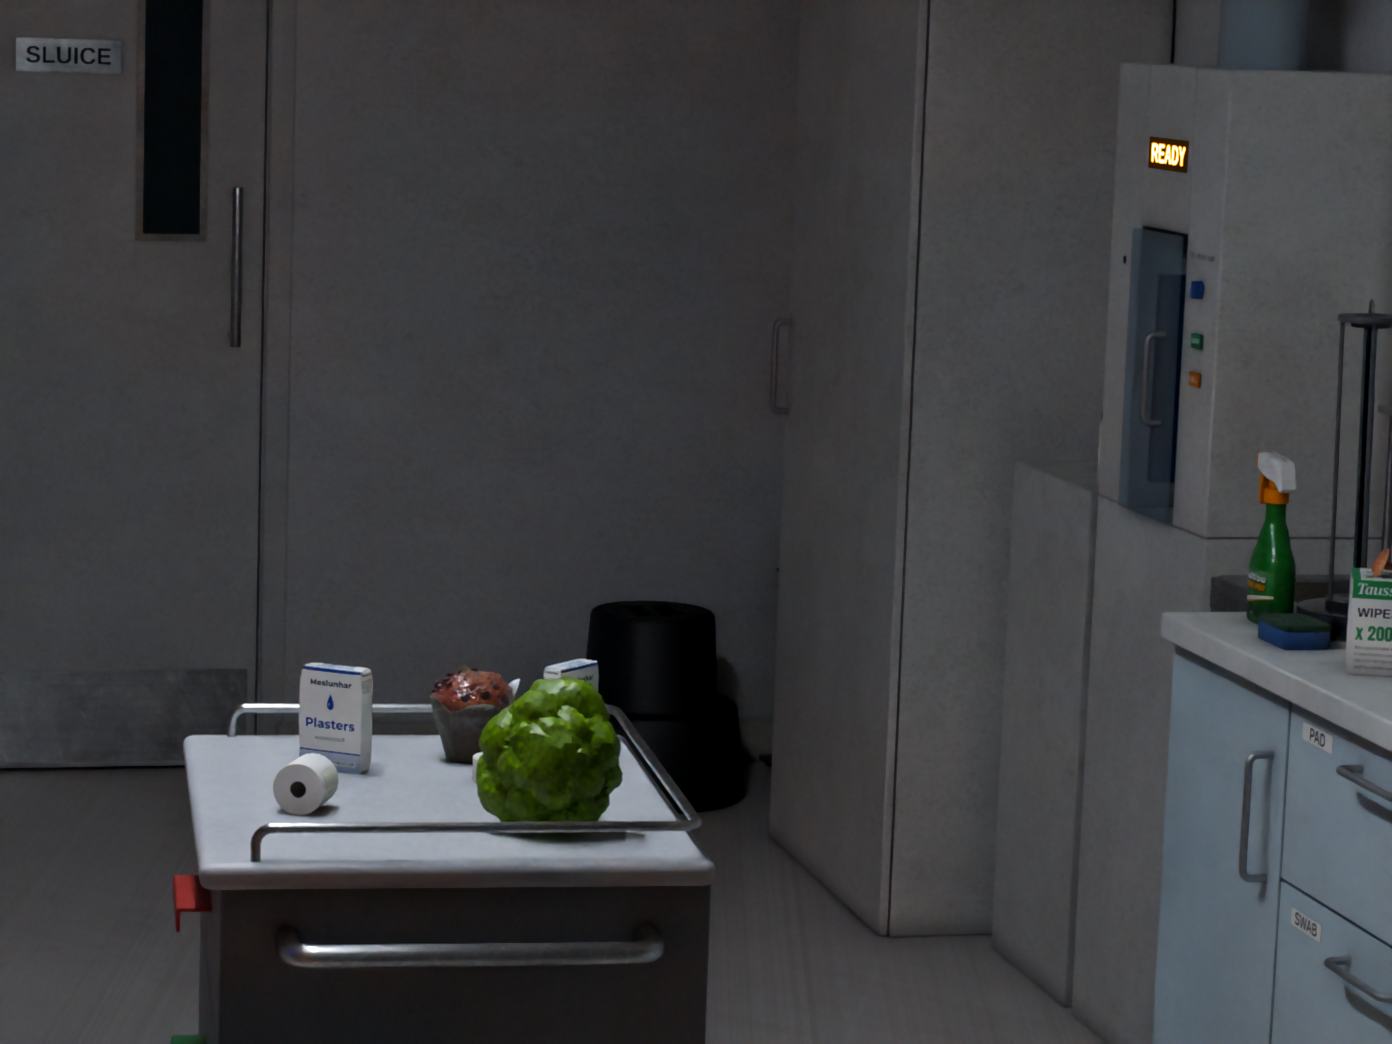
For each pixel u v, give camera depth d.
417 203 7.653
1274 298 5.454
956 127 6.333
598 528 7.859
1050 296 6.424
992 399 6.427
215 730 7.736
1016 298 6.409
